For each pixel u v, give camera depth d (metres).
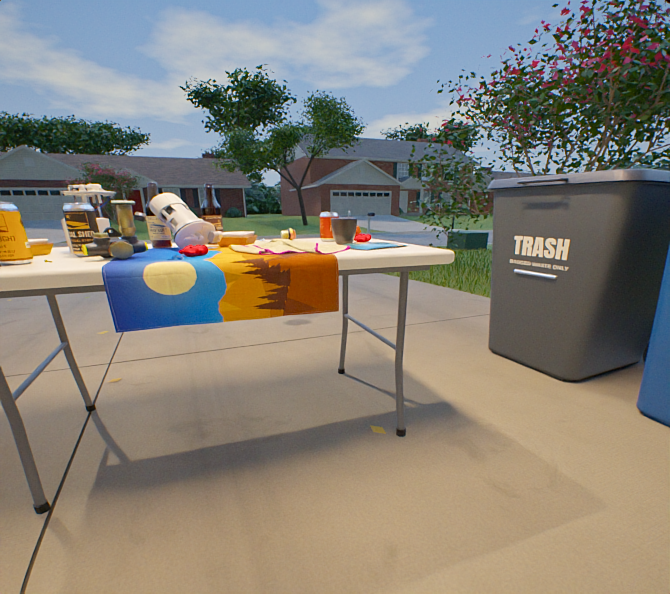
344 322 1.570
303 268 0.873
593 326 1.453
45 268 0.739
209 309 0.830
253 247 1.005
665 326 1.189
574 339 1.500
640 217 1.284
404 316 1.113
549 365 1.631
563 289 1.490
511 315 1.757
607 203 1.267
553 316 1.559
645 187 1.227
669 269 1.151
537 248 1.551
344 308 1.546
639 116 3.429
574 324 1.482
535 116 4.991
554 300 1.537
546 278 1.546
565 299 1.492
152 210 1.054
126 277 0.753
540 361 1.669
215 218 1.189
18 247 0.779
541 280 1.570
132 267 0.762
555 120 3.980
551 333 1.586
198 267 0.799
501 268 1.745
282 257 0.871
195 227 1.000
